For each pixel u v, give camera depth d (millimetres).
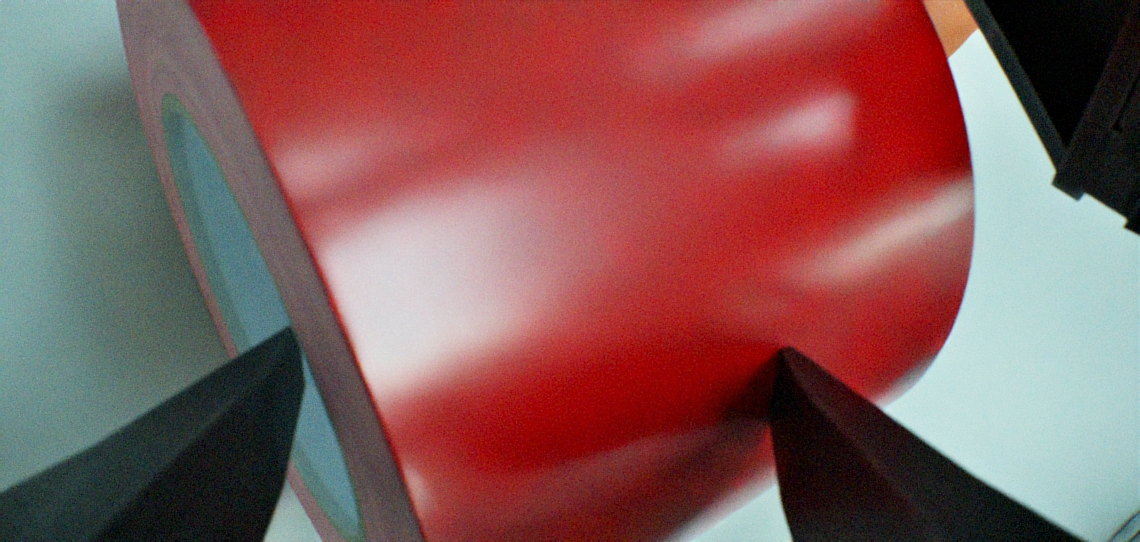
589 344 105
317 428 182
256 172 99
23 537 72
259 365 110
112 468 84
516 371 100
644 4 115
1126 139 112
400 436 94
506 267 100
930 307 143
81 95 194
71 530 74
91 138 196
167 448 89
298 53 98
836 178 123
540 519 107
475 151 100
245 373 108
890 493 89
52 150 192
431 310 95
